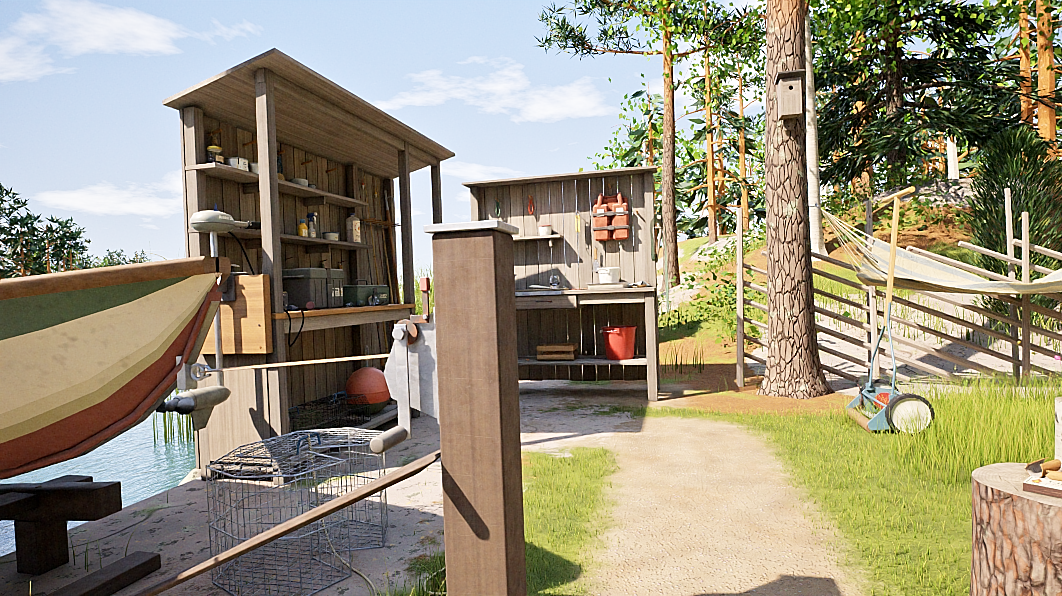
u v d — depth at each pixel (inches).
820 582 63.52
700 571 67.15
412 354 44.62
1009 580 49.64
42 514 71.20
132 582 68.82
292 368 135.45
